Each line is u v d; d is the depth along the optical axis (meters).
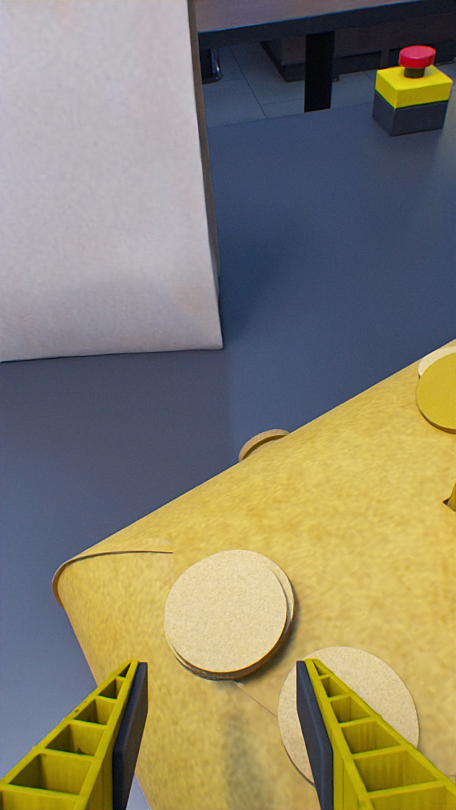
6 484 0.381
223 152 0.691
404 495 0.207
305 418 0.396
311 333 0.455
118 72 0.316
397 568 0.186
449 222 0.544
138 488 0.369
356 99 2.679
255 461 0.252
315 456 0.235
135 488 0.370
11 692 0.291
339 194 0.599
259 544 0.203
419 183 0.599
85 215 0.368
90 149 0.341
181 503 0.242
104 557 0.231
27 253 0.385
